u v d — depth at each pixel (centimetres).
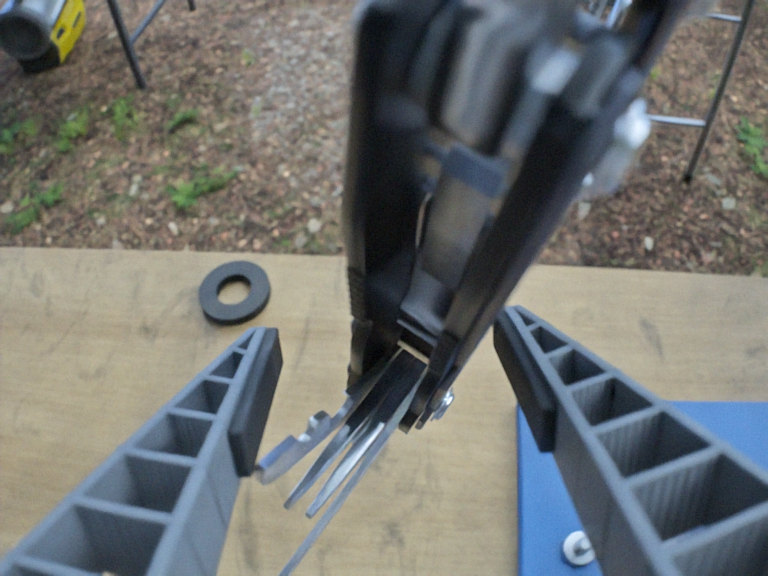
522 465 31.1
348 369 11.5
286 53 197.9
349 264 6.5
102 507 5.4
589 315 38.0
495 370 36.0
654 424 6.3
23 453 33.8
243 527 30.9
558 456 7.0
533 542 28.5
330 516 10.7
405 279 9.0
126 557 5.6
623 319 37.6
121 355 38.0
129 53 179.5
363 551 29.9
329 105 177.3
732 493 5.3
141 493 6.6
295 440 7.9
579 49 5.9
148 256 43.1
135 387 36.5
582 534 28.0
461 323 5.9
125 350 38.2
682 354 35.8
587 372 7.8
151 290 41.1
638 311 37.9
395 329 11.3
